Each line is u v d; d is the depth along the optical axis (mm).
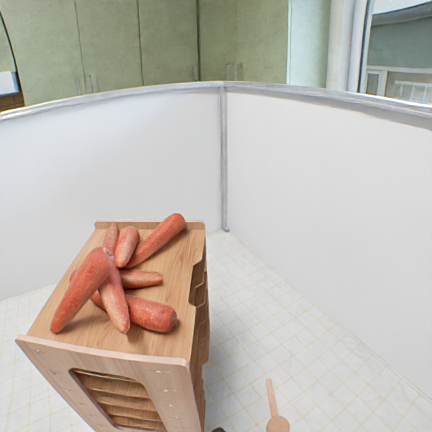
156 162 952
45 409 519
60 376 341
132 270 422
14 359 629
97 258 320
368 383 564
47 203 803
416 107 402
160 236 499
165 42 1638
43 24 1217
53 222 839
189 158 1014
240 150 984
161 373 300
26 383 571
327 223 711
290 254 889
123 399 407
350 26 1179
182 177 1033
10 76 1151
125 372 307
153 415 430
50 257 880
